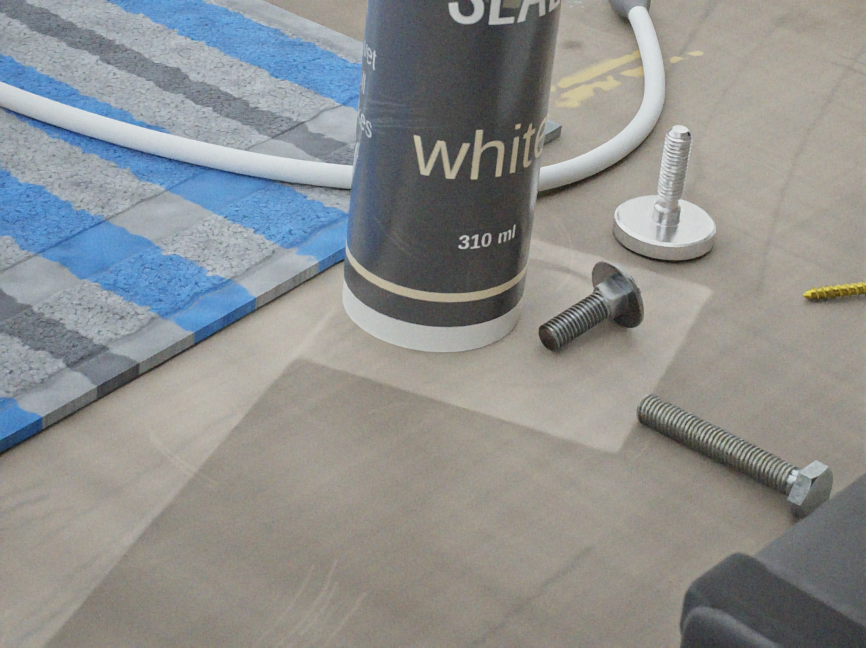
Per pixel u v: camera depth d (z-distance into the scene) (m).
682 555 0.553
